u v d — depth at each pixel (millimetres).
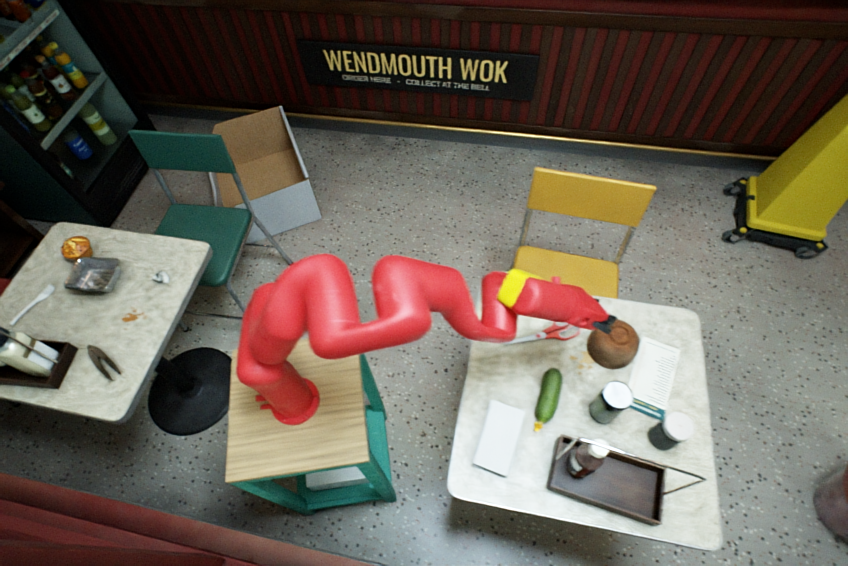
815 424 1828
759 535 1650
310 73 2492
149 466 1911
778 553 1620
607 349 1181
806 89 2055
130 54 2654
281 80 2585
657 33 1976
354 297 774
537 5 1990
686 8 1883
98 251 1545
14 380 1273
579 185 1486
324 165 2729
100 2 2411
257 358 889
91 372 1320
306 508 1655
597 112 2362
